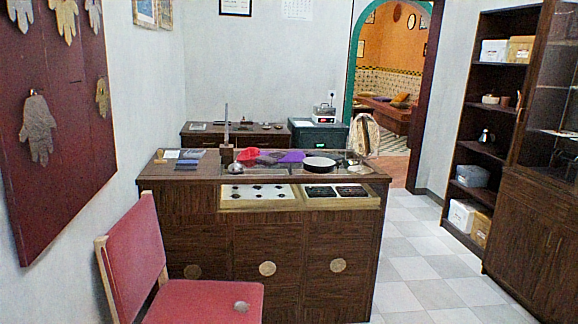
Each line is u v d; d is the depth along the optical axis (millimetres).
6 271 697
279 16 3289
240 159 1979
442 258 2812
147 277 1380
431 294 2374
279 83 3473
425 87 3809
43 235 792
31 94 725
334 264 1931
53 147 837
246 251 1826
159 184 1645
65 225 899
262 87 3460
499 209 2430
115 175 1359
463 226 3042
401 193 4111
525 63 2400
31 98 724
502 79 2916
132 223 1285
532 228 2154
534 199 2145
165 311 1423
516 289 2278
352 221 1868
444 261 2771
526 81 2207
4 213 691
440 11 3529
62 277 930
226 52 3314
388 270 2620
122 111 1444
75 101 955
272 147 3150
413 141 4062
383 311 2194
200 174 1729
